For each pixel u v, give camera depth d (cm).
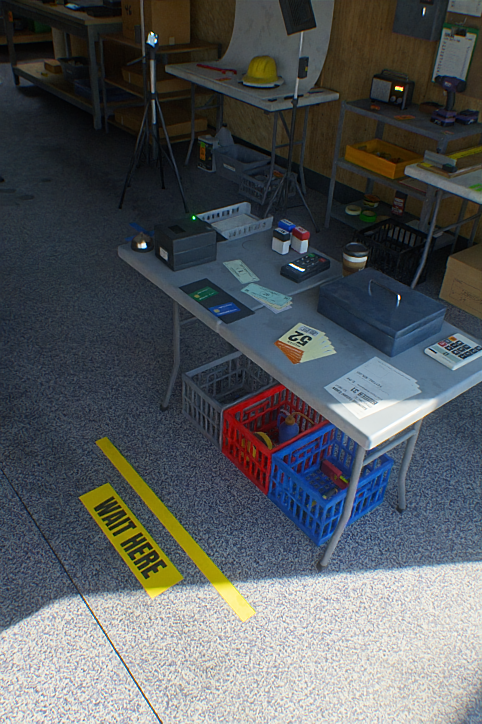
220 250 221.2
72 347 294.9
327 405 155.7
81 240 385.4
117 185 460.2
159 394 270.0
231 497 225.4
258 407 241.7
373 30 381.8
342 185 445.2
